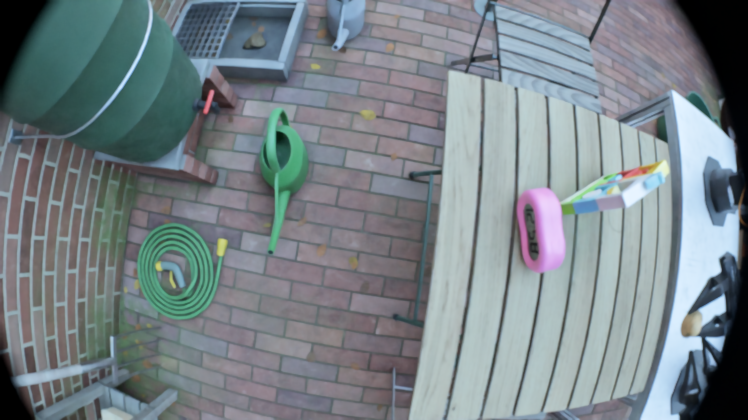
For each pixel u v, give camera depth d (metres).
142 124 0.674
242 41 1.261
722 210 0.542
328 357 1.208
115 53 0.458
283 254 1.224
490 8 1.276
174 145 0.876
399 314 1.226
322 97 1.263
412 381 1.212
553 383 0.533
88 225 0.936
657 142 0.572
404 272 1.236
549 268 0.478
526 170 0.554
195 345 1.191
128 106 0.586
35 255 0.658
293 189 1.181
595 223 0.553
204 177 1.107
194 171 1.019
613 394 0.535
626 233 0.555
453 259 0.541
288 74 1.244
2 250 0.505
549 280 0.544
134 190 1.216
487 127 0.556
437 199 1.255
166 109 0.725
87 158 0.873
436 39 1.296
